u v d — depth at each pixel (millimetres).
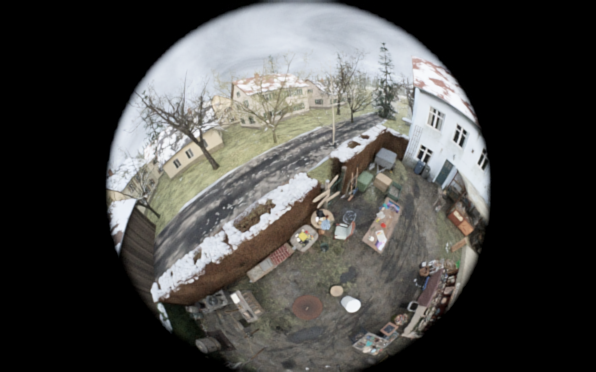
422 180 4361
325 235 3627
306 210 3334
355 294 2128
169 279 1059
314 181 3006
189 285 1397
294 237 2770
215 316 1536
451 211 2138
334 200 4434
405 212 3492
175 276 1237
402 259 2367
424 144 3685
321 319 1756
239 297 1780
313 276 2774
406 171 5065
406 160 5314
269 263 2757
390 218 2826
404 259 2334
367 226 3555
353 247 3173
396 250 2664
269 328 1574
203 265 1707
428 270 1445
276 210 2557
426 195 3661
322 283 2583
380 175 4476
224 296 1955
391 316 1097
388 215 2911
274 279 2810
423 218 3003
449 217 2180
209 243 2055
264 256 3043
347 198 4540
